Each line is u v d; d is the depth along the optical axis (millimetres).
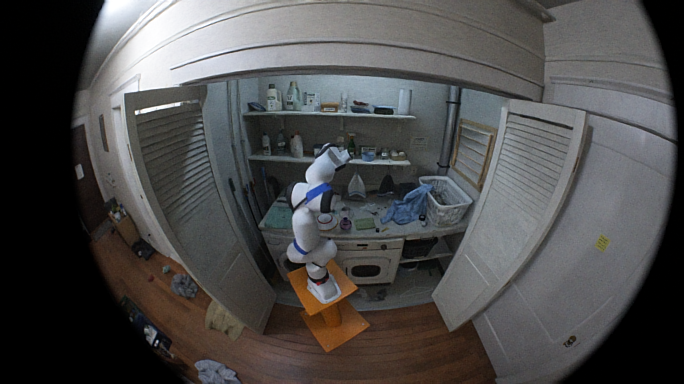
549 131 527
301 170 1759
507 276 622
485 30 604
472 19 575
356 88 1575
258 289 934
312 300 689
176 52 457
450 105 1615
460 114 1608
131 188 592
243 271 828
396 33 599
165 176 385
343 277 880
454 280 1081
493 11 580
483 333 748
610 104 275
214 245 638
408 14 577
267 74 632
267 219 1216
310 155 1554
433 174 1928
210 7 433
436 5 568
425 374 521
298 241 612
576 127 386
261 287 983
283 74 642
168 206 384
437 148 1836
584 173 453
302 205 613
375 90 1597
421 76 703
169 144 415
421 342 852
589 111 411
